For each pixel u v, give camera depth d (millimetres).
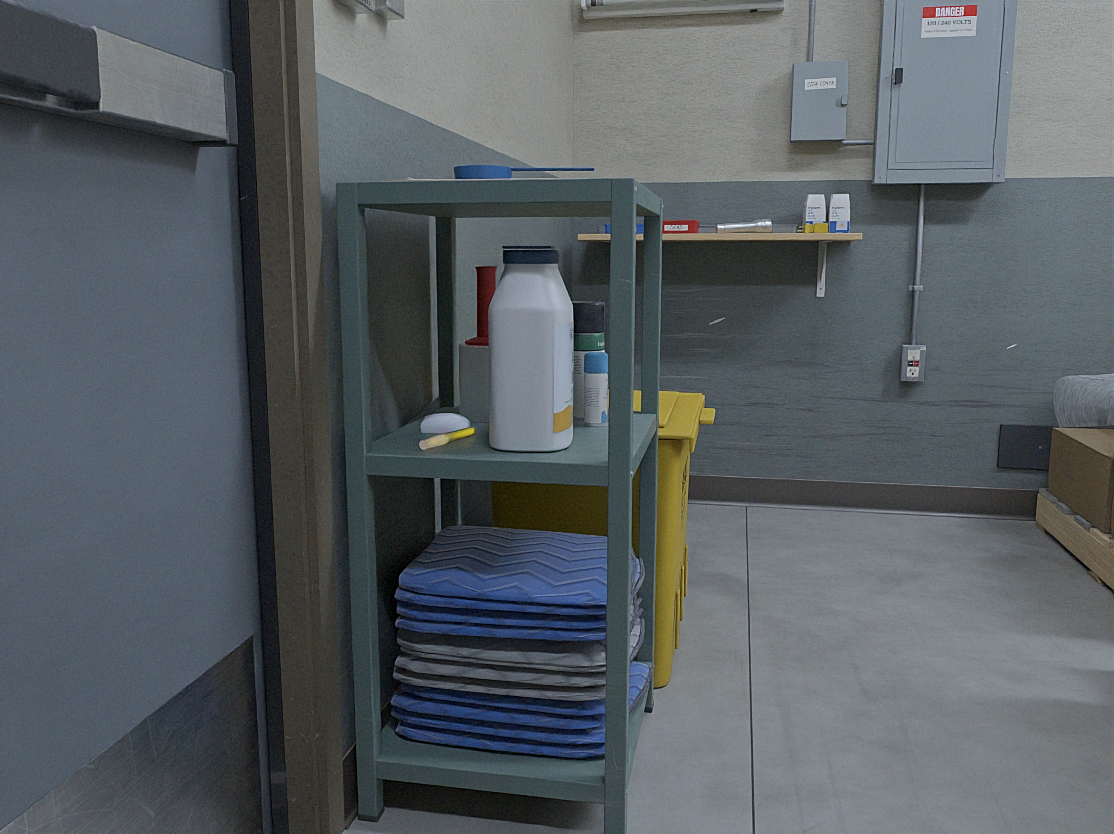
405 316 1587
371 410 1452
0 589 820
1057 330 2893
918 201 2911
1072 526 2616
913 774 1524
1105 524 2432
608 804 1315
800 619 2176
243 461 1221
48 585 878
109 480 959
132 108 898
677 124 3013
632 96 3026
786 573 2491
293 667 1275
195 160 1092
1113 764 1553
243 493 1224
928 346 2973
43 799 878
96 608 946
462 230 1895
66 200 885
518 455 1297
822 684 1845
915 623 2152
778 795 1464
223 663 1185
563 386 1309
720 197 3023
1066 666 1925
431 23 1668
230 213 1170
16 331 829
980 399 2968
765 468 3134
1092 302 2861
